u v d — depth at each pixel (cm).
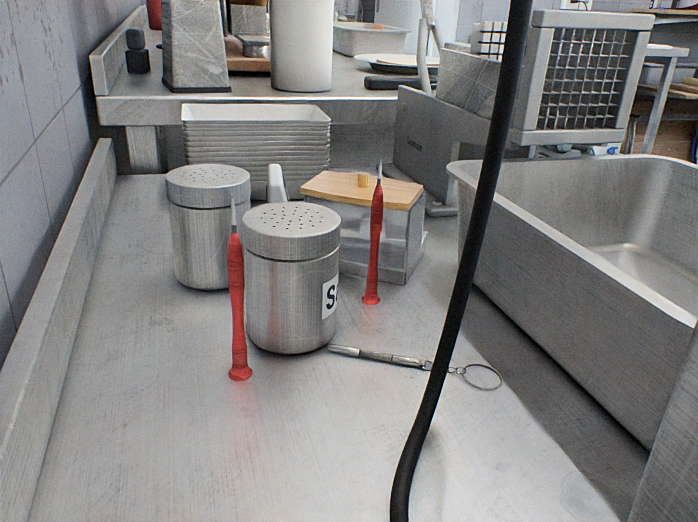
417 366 40.5
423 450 33.2
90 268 50.3
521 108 52.5
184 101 78.0
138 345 41.3
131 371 38.5
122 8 155.6
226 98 79.5
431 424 35.3
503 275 46.8
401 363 40.7
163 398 36.2
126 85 83.3
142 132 79.0
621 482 31.8
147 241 58.0
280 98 81.6
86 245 49.3
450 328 33.8
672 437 20.0
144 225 61.8
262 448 32.7
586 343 37.5
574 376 39.5
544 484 31.4
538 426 35.6
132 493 29.4
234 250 34.5
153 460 31.5
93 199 55.2
